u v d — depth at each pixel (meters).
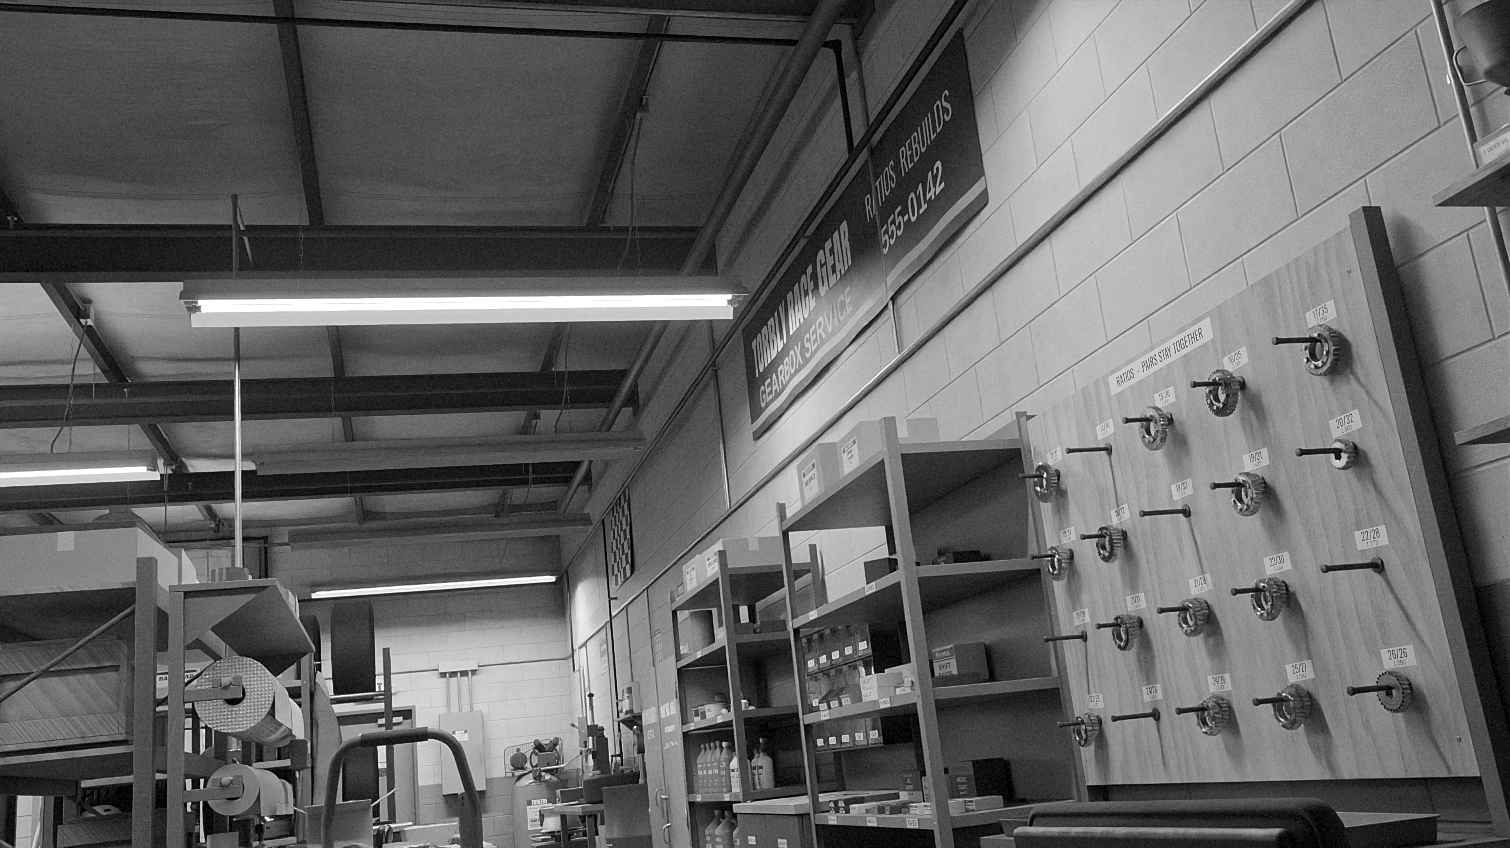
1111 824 1.283
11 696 4.034
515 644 15.032
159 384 9.483
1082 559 3.601
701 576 6.567
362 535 10.796
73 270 6.835
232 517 14.531
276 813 4.419
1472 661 2.320
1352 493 2.584
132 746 3.878
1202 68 3.110
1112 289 3.526
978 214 4.298
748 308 6.761
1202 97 3.114
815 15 4.991
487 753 14.644
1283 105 2.838
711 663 6.770
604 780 9.432
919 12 4.704
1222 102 3.041
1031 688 3.746
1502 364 2.311
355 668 7.382
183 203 7.054
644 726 7.817
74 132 6.241
